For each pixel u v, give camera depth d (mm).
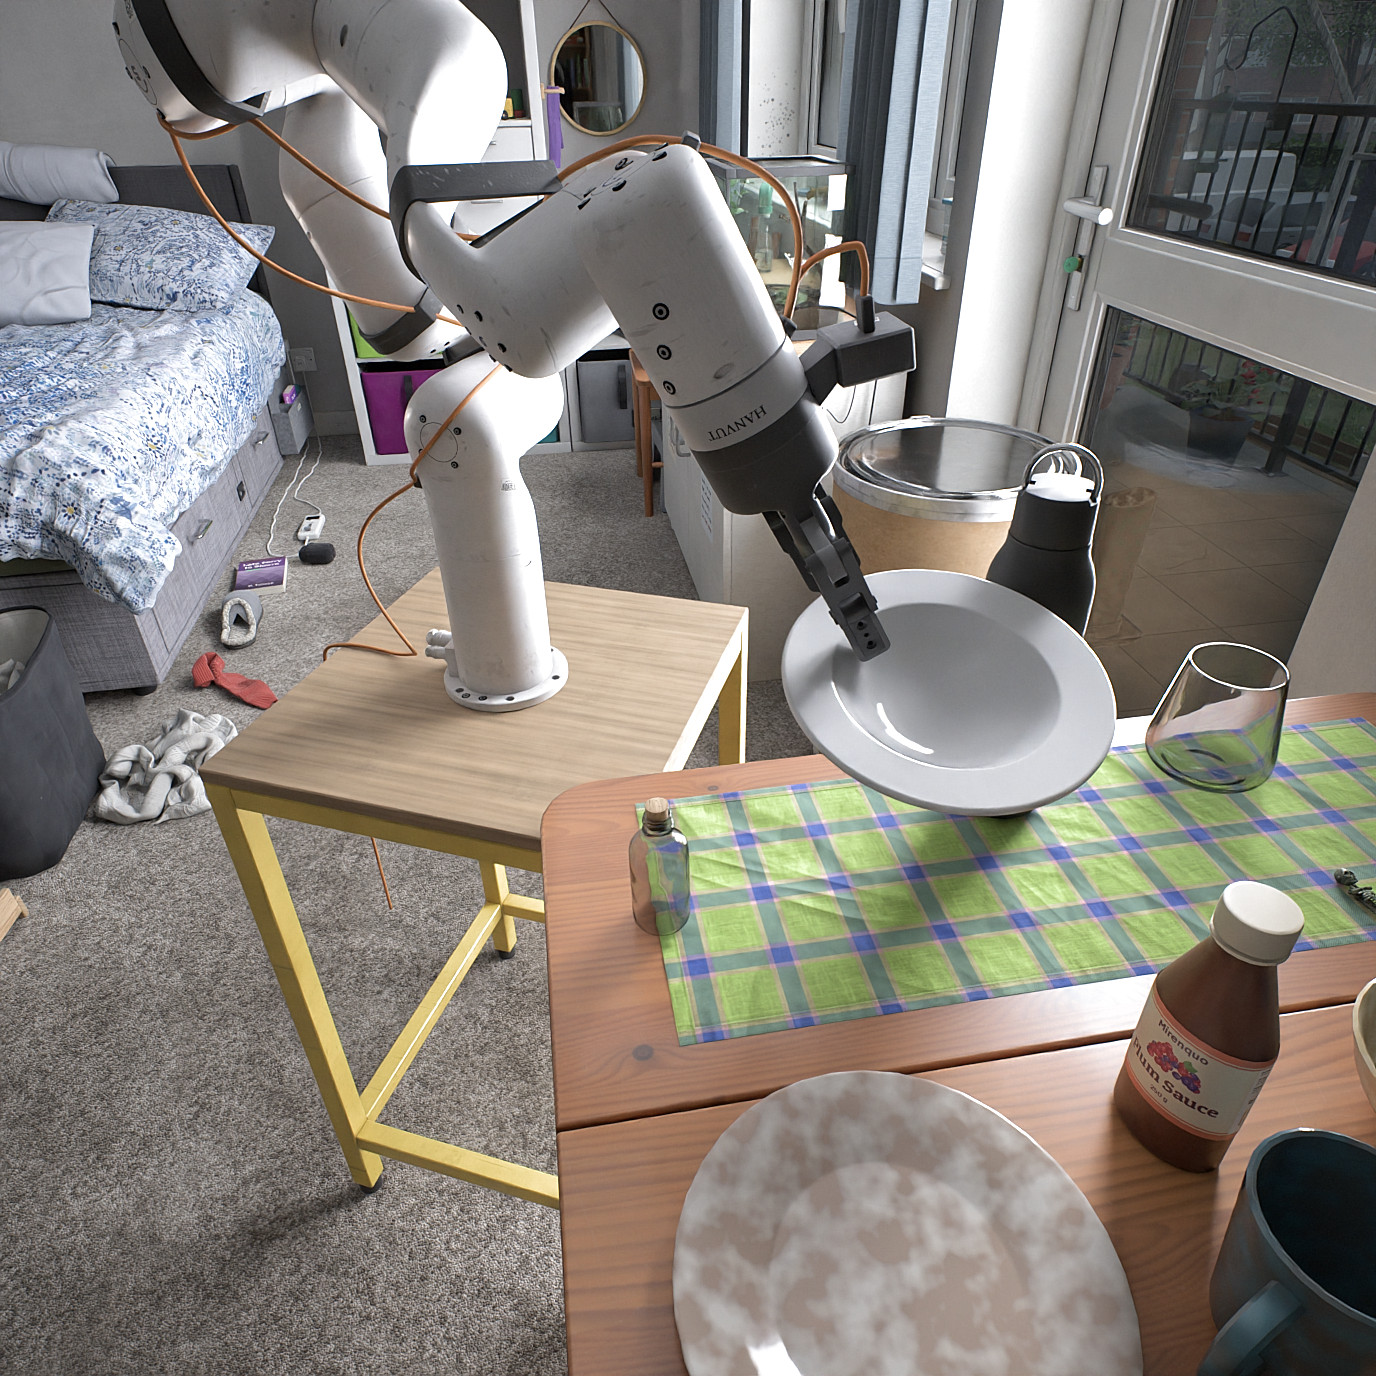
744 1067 549
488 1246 1176
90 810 1885
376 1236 1188
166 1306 1126
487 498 813
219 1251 1176
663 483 3075
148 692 2230
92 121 3160
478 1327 1101
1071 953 616
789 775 777
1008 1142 491
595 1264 460
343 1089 1115
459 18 527
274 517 3108
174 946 1587
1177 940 625
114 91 3127
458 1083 1365
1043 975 602
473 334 527
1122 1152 504
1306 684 1012
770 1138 496
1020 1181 477
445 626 1062
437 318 756
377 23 524
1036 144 1591
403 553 2874
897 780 507
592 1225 476
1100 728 535
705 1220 460
